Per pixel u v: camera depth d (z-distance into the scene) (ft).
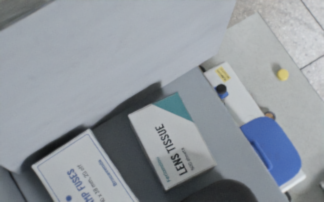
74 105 1.602
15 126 1.460
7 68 1.121
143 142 1.825
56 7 1.016
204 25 1.663
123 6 1.189
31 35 1.056
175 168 1.804
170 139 1.830
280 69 4.710
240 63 4.716
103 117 1.917
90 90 1.566
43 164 1.764
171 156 1.815
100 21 1.187
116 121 1.994
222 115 2.010
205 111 2.013
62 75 1.336
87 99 1.625
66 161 1.769
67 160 1.770
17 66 1.141
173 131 1.838
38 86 1.307
